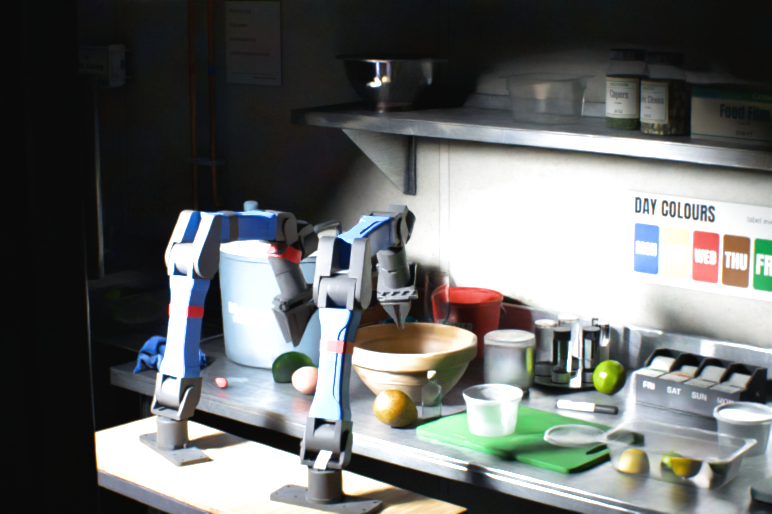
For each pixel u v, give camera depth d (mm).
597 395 3174
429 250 3743
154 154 4374
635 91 3073
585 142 3033
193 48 4154
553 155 3455
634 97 3075
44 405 1106
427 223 3734
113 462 2875
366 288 2672
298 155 3990
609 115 3109
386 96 3452
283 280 3137
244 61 4064
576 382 3221
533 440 2851
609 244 3391
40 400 1105
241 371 3390
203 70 4184
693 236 3238
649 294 3340
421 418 3034
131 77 4382
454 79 3611
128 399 3635
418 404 3114
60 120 1085
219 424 4365
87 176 1114
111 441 3002
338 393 2634
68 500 1132
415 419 2979
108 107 4483
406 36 3688
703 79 3167
